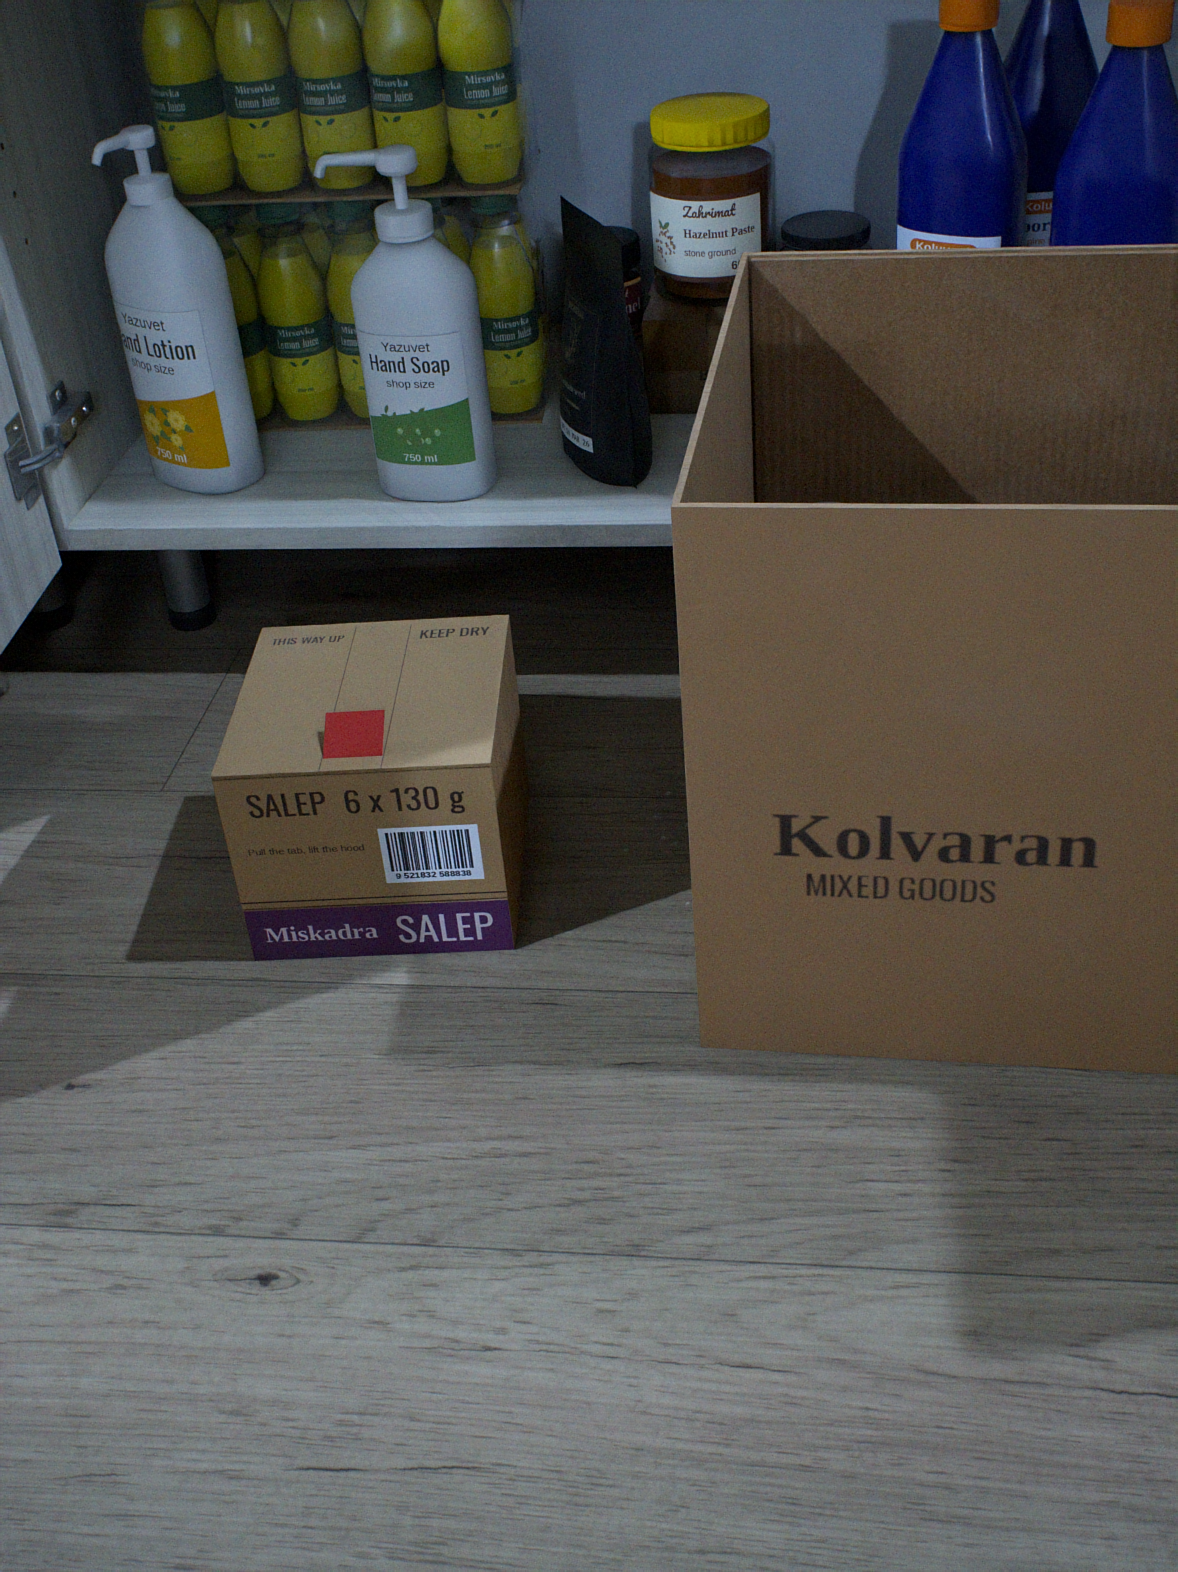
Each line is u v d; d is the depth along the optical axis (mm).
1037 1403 790
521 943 1076
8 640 1202
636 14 1425
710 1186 907
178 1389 830
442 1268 877
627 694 1298
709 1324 838
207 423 1293
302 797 1010
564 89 1462
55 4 1274
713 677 851
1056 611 803
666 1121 947
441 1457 790
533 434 1375
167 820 1209
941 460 1124
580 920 1090
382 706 1051
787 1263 864
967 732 846
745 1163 918
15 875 1171
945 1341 820
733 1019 975
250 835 1026
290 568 1500
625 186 1496
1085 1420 781
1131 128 1174
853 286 1070
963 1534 742
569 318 1267
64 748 1294
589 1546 750
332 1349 842
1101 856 875
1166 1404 785
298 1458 795
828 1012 961
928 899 906
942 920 913
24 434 1228
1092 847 872
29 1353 853
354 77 1265
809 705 852
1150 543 777
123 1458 801
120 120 1387
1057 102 1322
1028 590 799
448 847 1028
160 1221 915
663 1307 848
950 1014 948
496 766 1021
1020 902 898
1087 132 1188
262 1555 757
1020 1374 803
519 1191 914
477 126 1262
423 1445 795
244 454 1319
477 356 1241
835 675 840
